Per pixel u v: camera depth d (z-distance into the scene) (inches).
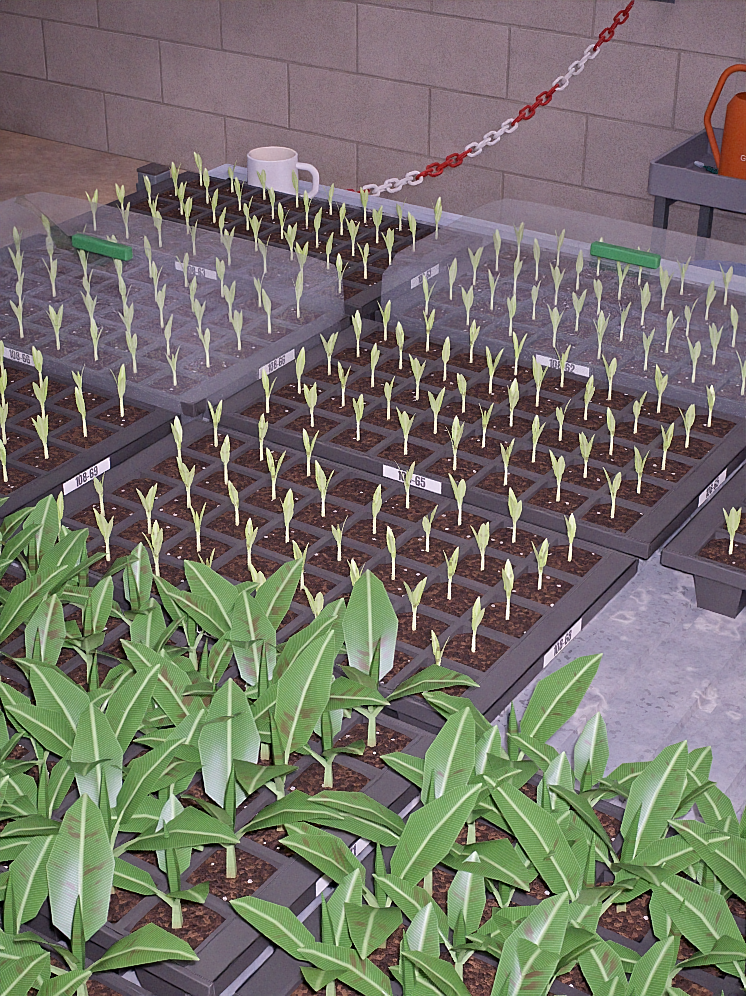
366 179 196.75
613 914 44.05
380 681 53.43
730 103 155.19
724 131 156.70
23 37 218.24
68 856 40.86
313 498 63.90
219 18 198.95
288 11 192.93
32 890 41.58
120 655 54.60
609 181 178.80
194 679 49.51
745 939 43.26
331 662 45.91
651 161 158.72
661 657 59.03
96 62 212.90
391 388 69.44
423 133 189.55
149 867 45.39
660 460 67.07
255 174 98.00
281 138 201.29
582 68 158.34
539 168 182.96
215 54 201.57
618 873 41.80
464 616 56.55
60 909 40.40
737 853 41.15
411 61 186.43
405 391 72.74
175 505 63.56
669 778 43.87
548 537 61.28
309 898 44.92
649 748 53.95
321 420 70.14
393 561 58.51
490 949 39.20
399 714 53.41
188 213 89.62
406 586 54.98
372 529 62.02
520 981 38.51
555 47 175.73
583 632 60.43
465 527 62.16
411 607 57.12
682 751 44.23
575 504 63.74
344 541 60.96
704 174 155.57
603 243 78.75
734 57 165.19
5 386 70.50
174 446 67.62
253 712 47.30
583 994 41.35
